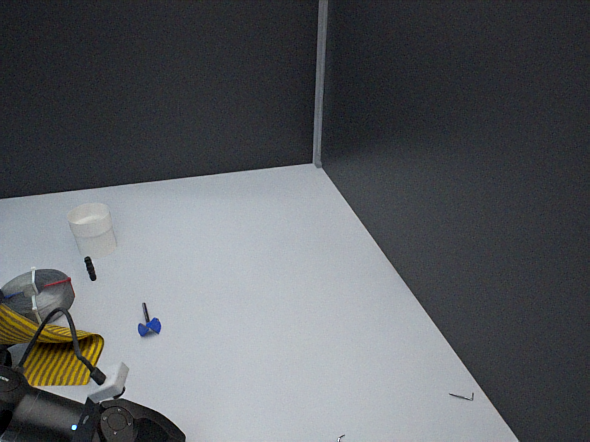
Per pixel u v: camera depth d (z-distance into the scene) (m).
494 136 0.646
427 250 0.877
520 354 0.657
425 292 0.907
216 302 0.934
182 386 0.764
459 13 0.683
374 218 1.103
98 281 0.985
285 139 1.407
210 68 1.231
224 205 1.255
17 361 0.803
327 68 1.275
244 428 0.701
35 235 1.127
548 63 0.536
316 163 1.442
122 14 1.106
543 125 0.557
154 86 1.218
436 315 0.878
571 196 0.532
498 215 0.662
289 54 1.267
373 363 0.808
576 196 0.525
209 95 1.271
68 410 0.556
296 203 1.267
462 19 0.678
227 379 0.777
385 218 1.042
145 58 1.174
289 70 1.292
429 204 0.846
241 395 0.751
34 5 1.048
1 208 1.232
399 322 0.892
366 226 1.160
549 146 0.553
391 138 0.957
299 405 0.736
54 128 1.209
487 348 0.733
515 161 0.613
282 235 1.137
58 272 0.939
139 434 0.614
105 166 1.303
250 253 1.074
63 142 1.235
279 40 1.239
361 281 0.993
